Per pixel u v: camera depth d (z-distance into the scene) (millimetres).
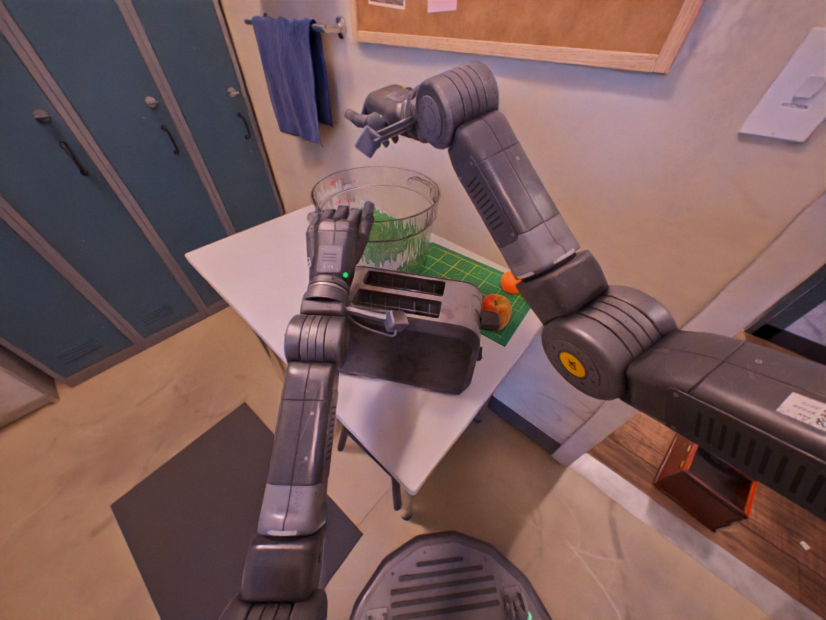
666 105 480
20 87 870
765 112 414
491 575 739
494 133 299
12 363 1174
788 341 1579
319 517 310
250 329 1607
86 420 1235
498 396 1229
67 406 1275
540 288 307
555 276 293
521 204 298
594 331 273
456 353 466
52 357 1224
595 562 952
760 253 491
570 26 498
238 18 1087
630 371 256
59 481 1075
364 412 531
